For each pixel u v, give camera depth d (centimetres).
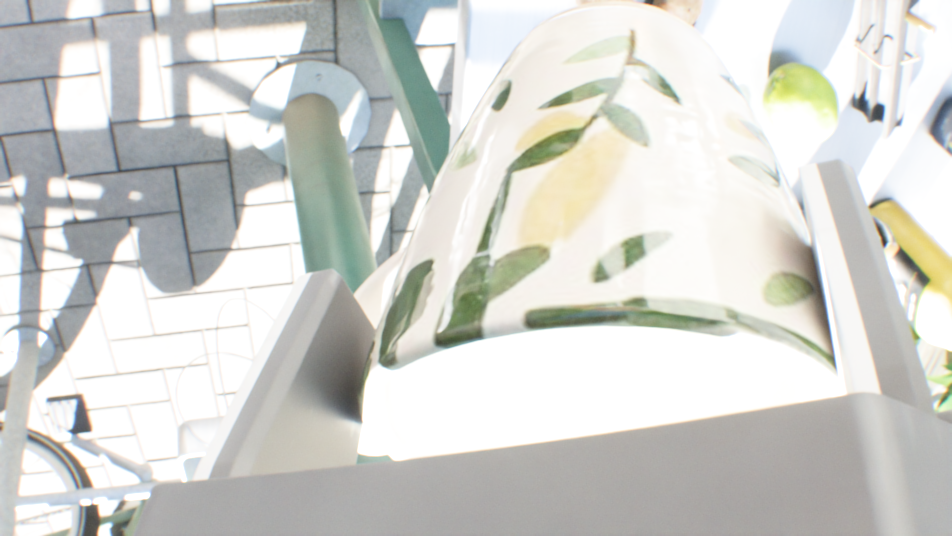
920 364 9.6
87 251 156.5
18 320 161.9
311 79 146.6
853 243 11.6
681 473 8.3
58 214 150.0
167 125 145.3
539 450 9.2
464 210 14.6
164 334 174.3
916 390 9.2
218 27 136.8
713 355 19.3
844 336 10.2
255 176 156.5
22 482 190.6
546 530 8.4
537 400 20.1
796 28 60.9
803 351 12.4
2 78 131.1
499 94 17.1
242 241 164.7
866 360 9.8
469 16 54.3
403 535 9.0
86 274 159.7
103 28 131.2
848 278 11.0
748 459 8.1
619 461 8.7
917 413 8.2
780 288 12.9
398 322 14.0
